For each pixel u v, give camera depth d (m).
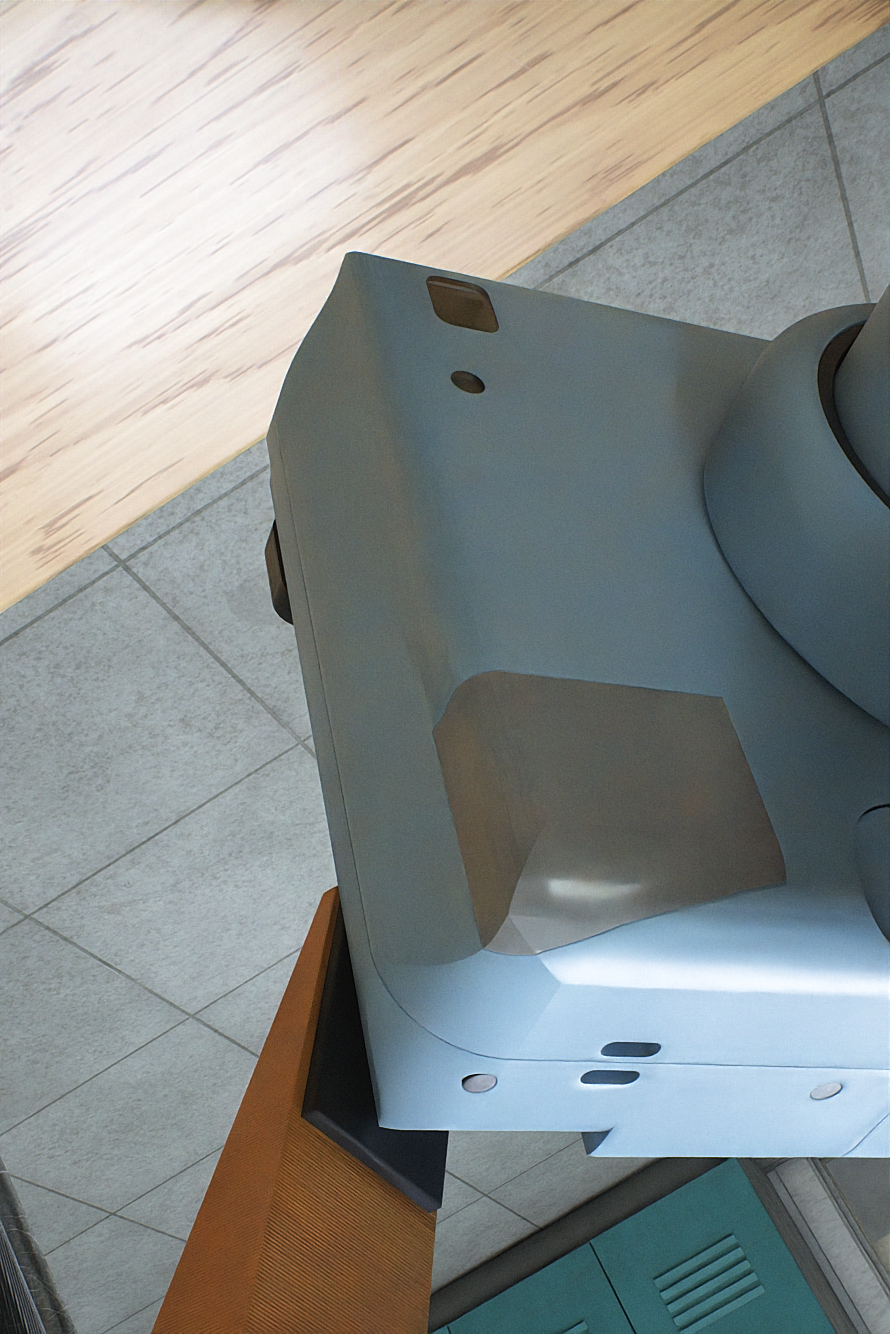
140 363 0.295
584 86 0.288
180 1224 2.361
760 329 1.440
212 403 0.308
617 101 0.294
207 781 1.608
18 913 1.646
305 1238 0.153
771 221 1.349
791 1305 2.739
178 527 1.340
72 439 0.301
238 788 1.637
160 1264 2.439
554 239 0.312
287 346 0.305
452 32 0.270
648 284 1.346
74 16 0.243
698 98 0.300
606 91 0.291
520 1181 2.781
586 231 1.278
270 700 1.554
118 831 1.611
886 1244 3.246
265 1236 0.149
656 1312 2.815
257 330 0.300
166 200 0.272
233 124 0.267
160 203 0.272
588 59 0.284
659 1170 2.979
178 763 1.569
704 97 0.301
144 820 1.615
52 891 1.642
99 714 1.472
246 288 0.292
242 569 1.406
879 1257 3.241
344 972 0.174
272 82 0.264
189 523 1.341
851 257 1.418
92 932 1.723
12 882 1.605
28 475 0.304
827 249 1.399
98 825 1.591
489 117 0.285
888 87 1.291
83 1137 2.050
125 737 1.510
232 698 1.529
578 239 1.281
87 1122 2.025
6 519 0.309
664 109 0.299
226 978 1.901
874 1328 3.103
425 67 0.273
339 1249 0.156
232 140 0.269
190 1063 2.018
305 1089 0.163
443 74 0.275
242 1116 0.165
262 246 0.286
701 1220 2.852
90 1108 2.002
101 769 1.530
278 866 1.770
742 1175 2.858
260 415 0.315
